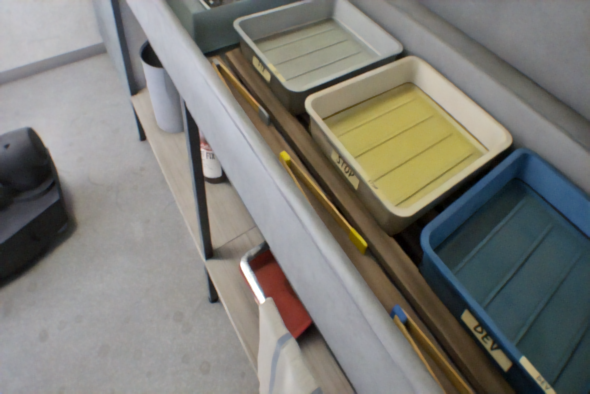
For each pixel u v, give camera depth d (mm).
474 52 769
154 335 1310
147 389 1200
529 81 720
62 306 1337
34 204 1384
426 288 544
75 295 1368
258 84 815
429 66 805
